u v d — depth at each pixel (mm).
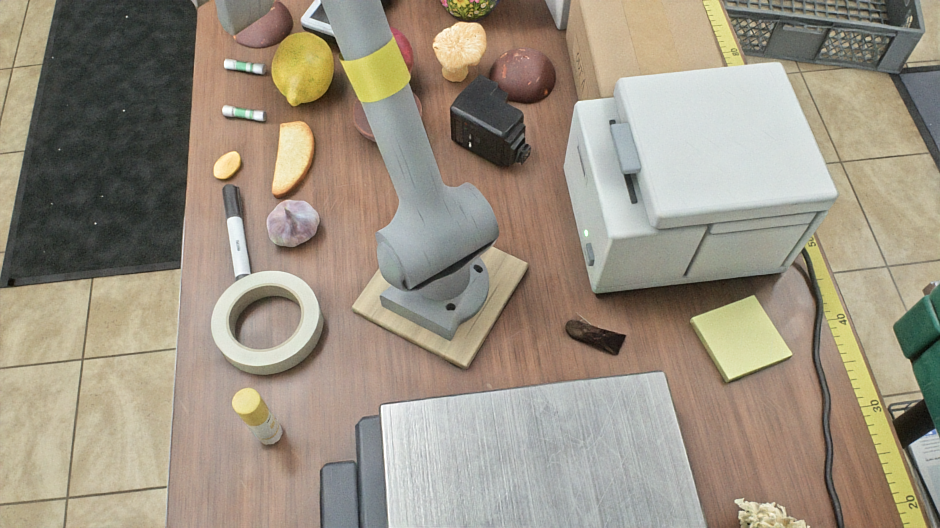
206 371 812
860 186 1900
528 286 860
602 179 778
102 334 1713
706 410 789
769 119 776
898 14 2103
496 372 810
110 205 1876
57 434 1601
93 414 1622
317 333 820
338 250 884
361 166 943
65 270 1787
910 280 1771
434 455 704
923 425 1007
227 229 899
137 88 2059
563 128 971
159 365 1676
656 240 758
